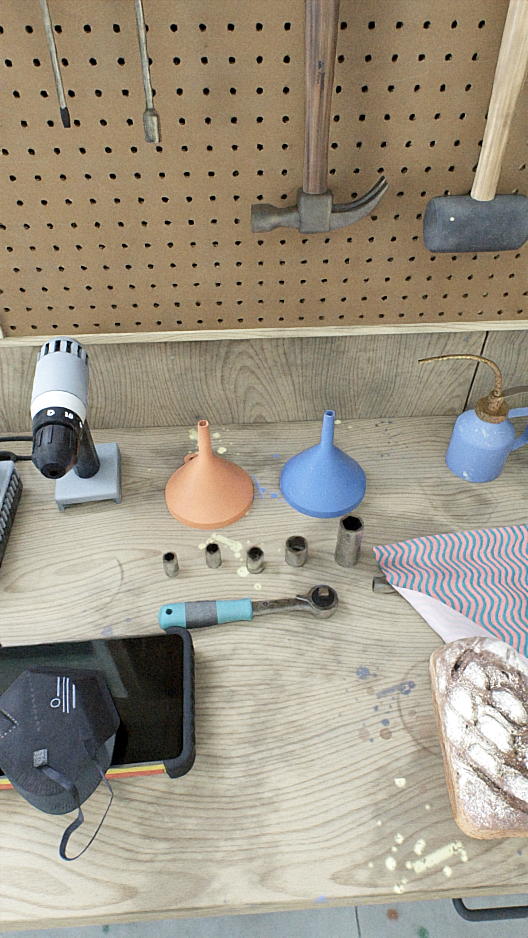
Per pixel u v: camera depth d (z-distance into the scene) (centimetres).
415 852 54.6
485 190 63.2
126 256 70.7
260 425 92.8
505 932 122.7
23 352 82.0
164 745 57.5
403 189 67.1
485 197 63.7
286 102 60.3
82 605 71.6
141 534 78.7
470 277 75.7
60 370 69.2
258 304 76.2
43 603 71.7
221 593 72.7
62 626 69.7
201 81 58.6
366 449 89.4
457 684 56.0
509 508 81.8
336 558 75.2
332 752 60.4
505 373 89.6
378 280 74.8
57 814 53.0
